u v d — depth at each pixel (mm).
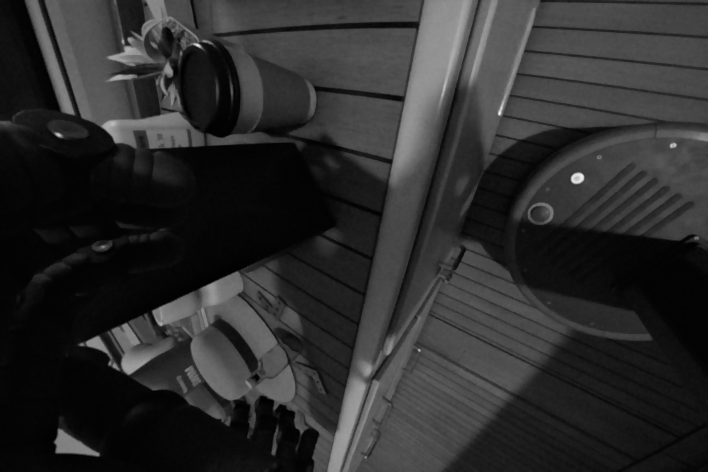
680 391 587
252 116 175
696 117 429
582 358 706
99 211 57
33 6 297
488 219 733
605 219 414
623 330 452
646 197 373
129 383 68
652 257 392
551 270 494
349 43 195
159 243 81
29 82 335
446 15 156
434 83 177
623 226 403
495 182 688
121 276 77
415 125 196
